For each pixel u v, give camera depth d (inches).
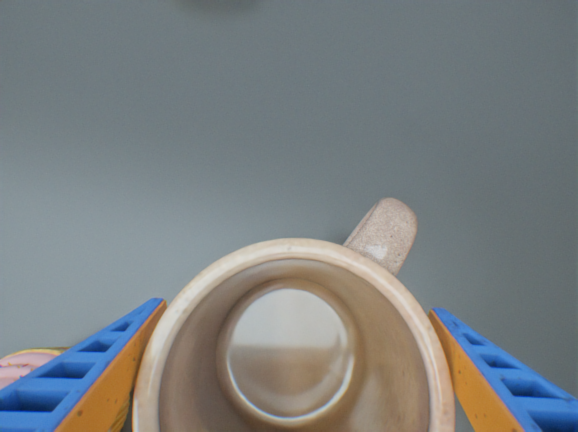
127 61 8.06
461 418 6.43
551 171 7.77
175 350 3.99
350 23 8.57
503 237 7.34
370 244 4.29
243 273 4.38
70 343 6.50
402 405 4.34
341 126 7.85
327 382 6.25
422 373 3.90
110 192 7.25
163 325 3.63
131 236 7.04
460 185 7.60
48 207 7.12
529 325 6.90
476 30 8.66
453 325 3.97
